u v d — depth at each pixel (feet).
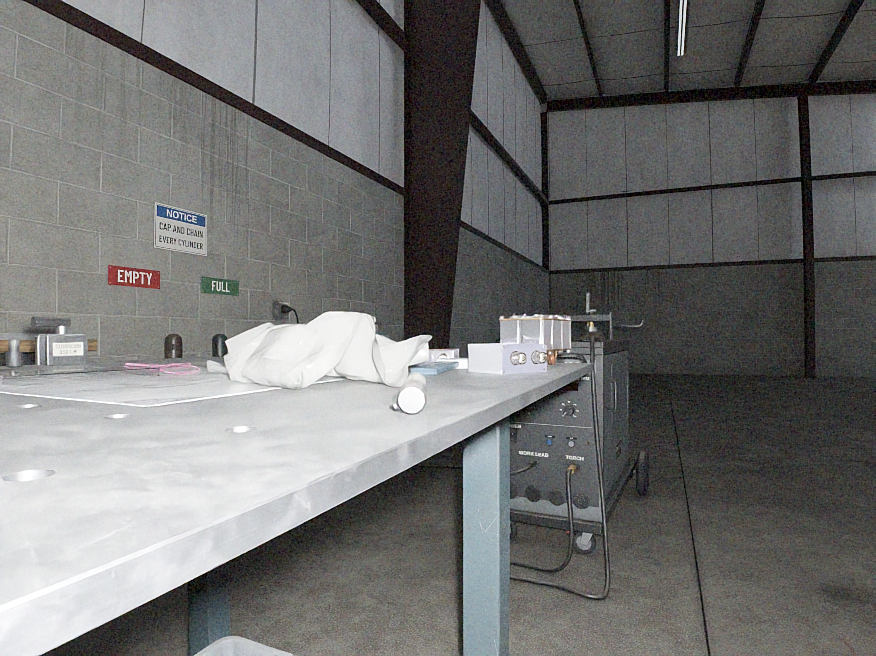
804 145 33.208
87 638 4.773
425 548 7.077
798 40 29.595
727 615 5.191
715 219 36.681
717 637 4.806
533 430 6.966
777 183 34.602
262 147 11.433
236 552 0.453
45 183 7.233
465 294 23.361
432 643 4.830
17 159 6.878
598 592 5.776
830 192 33.710
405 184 17.851
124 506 0.465
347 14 15.533
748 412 18.930
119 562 0.351
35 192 7.108
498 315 28.060
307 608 5.465
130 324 8.510
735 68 33.923
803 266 33.951
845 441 13.478
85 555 0.357
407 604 5.564
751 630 4.894
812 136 34.124
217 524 0.434
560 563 6.557
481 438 2.522
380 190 16.330
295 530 7.729
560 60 35.166
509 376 1.973
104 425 0.894
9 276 6.809
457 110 17.349
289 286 12.295
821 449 12.622
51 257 7.328
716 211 36.646
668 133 37.882
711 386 28.604
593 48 33.352
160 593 0.380
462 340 22.979
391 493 9.598
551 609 5.429
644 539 7.279
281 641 4.842
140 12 9.102
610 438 7.041
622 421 8.091
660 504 8.789
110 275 8.173
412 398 1.015
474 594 2.533
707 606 5.389
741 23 28.789
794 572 6.084
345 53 15.364
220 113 10.300
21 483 0.530
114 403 1.163
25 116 6.953
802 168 33.926
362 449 0.714
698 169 37.123
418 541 7.324
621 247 39.313
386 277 16.662
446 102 17.513
